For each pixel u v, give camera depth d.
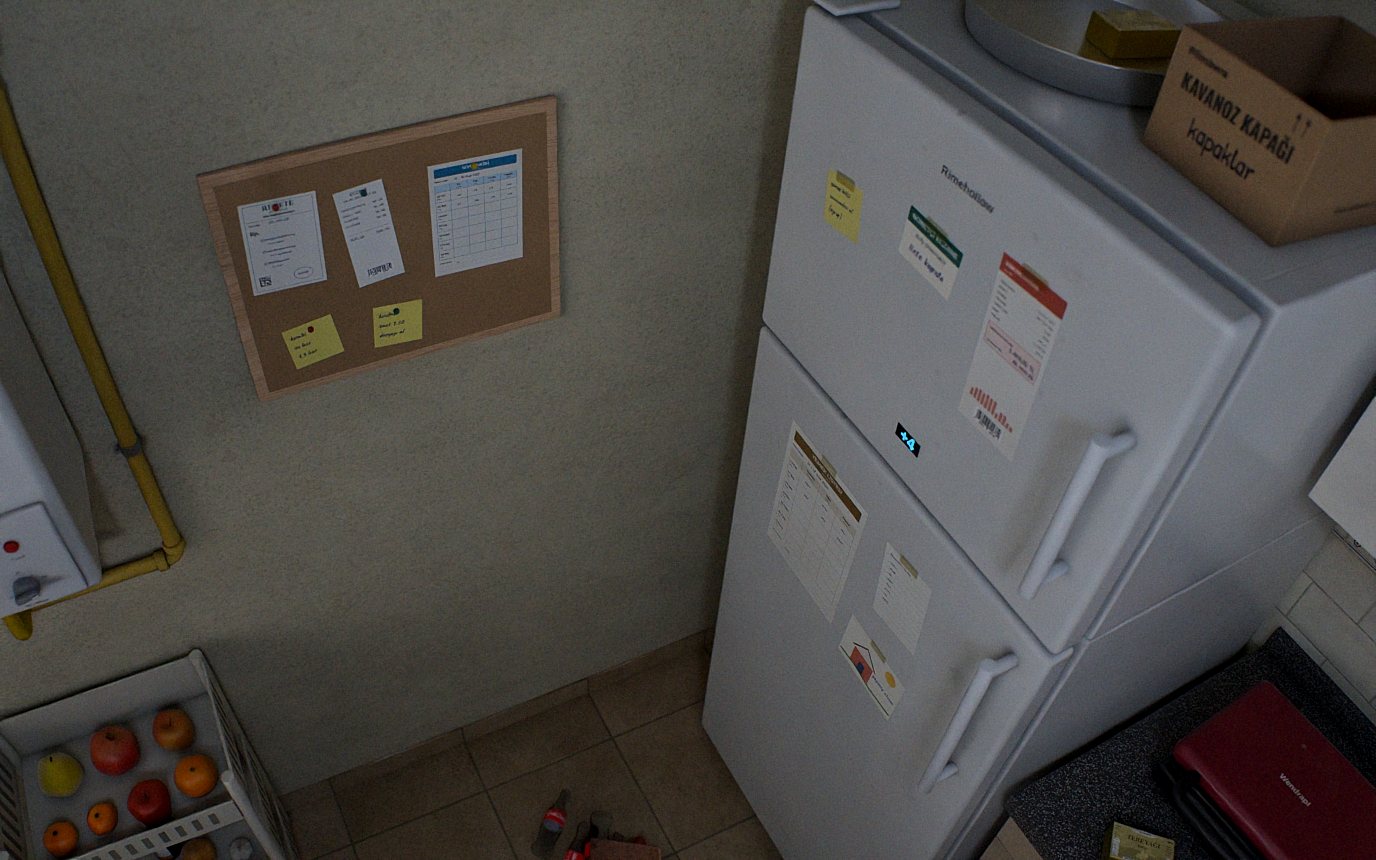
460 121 1.408
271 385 1.553
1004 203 1.085
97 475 1.521
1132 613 1.285
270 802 2.258
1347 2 1.300
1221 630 1.612
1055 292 1.059
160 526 1.596
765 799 2.325
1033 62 1.155
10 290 1.261
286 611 1.932
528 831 2.405
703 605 2.648
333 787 2.412
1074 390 1.078
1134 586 1.212
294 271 1.440
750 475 1.871
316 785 2.372
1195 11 1.291
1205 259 0.949
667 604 2.562
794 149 1.415
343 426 1.697
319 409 1.649
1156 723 1.661
